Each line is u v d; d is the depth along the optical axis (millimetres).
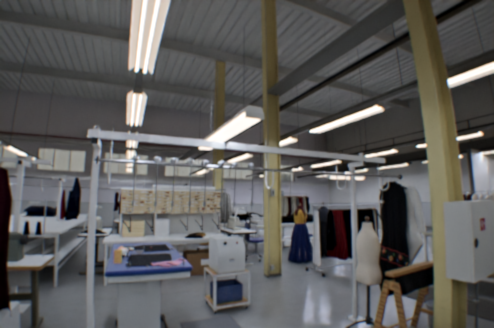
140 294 2262
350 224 5295
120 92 12145
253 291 4032
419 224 2779
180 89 11626
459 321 2071
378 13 2923
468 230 1829
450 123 2341
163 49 7989
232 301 3328
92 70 10049
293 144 17628
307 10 6255
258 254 6389
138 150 13452
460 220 1893
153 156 13734
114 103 13247
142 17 1853
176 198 5241
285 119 16468
